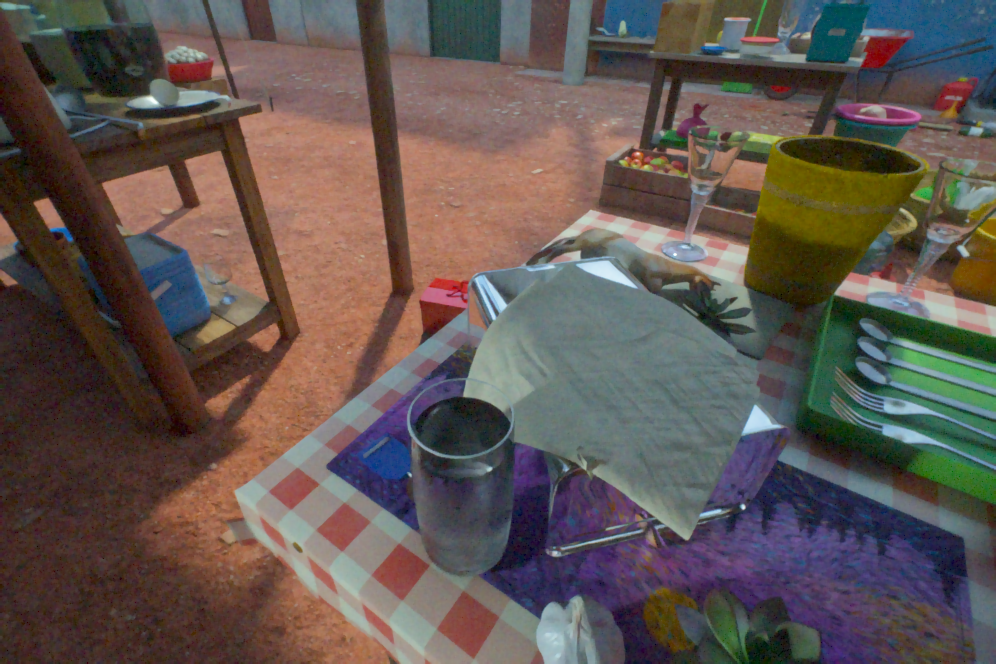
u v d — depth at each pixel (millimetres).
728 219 2368
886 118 2367
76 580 1072
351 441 438
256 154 3585
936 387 477
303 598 1036
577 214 2633
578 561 346
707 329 412
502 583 334
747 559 345
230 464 1321
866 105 2394
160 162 1222
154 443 1386
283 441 1384
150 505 1222
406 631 313
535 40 6245
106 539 1151
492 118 4354
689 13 2395
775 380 495
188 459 1337
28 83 872
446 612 321
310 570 388
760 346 534
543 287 431
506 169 3232
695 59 2455
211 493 1249
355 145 3733
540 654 300
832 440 427
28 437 1409
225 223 2603
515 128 4062
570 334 382
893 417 447
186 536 1153
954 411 451
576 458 282
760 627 248
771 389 485
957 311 588
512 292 441
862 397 466
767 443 325
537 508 339
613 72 5892
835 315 577
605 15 5632
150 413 1423
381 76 1501
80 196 989
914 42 4311
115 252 1078
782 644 232
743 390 333
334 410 1481
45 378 1615
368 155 3503
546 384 335
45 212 2751
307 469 414
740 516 372
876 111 2301
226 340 1560
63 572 1086
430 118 4386
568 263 485
